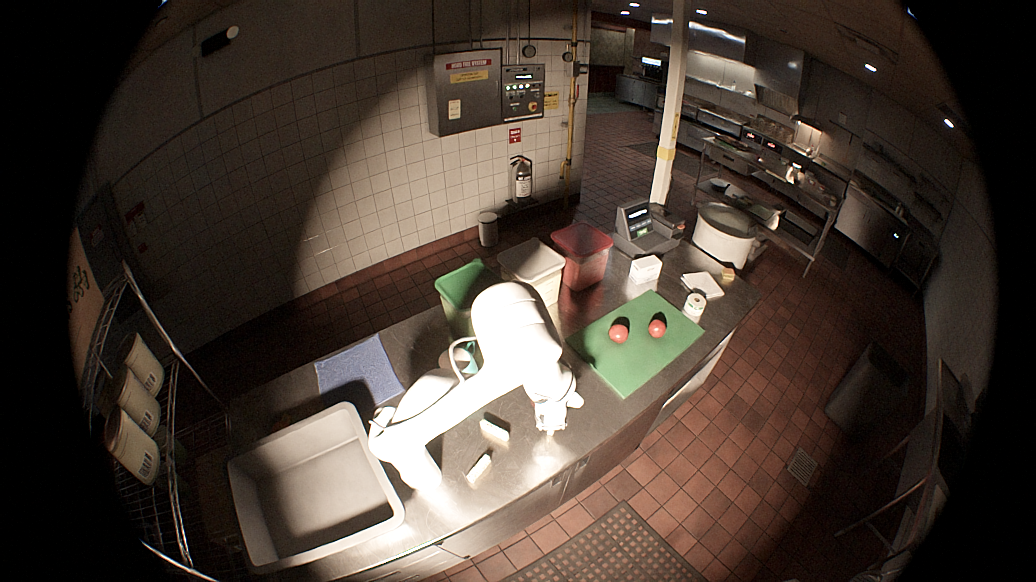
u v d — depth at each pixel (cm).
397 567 77.1
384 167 241.0
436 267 300.0
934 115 117.8
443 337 121.7
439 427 49.3
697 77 543.6
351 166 223.5
